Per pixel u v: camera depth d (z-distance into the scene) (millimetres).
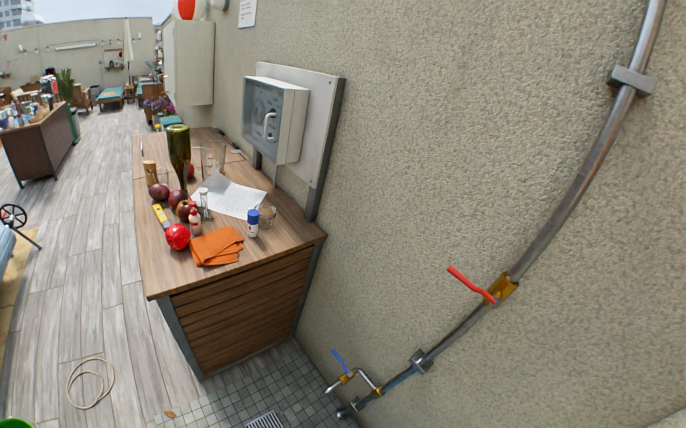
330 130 690
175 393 934
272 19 847
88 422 696
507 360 352
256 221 739
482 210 392
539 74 252
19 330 912
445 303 489
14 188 2007
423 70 433
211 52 1487
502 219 359
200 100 1637
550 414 250
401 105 503
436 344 482
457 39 352
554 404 248
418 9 394
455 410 464
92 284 1338
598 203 209
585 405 194
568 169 246
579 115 215
